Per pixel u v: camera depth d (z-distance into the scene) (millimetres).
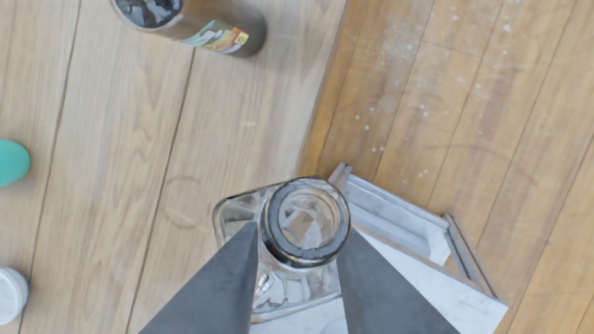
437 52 1301
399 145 1360
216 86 607
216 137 618
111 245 674
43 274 704
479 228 1354
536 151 1292
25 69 656
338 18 564
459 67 1296
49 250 695
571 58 1240
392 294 119
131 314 689
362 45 1336
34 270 706
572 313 1341
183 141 627
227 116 610
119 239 669
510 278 1359
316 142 1405
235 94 604
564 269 1326
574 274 1323
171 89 619
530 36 1250
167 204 646
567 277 1328
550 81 1258
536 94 1270
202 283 124
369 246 149
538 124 1280
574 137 1268
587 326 1339
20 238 702
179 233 650
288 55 583
